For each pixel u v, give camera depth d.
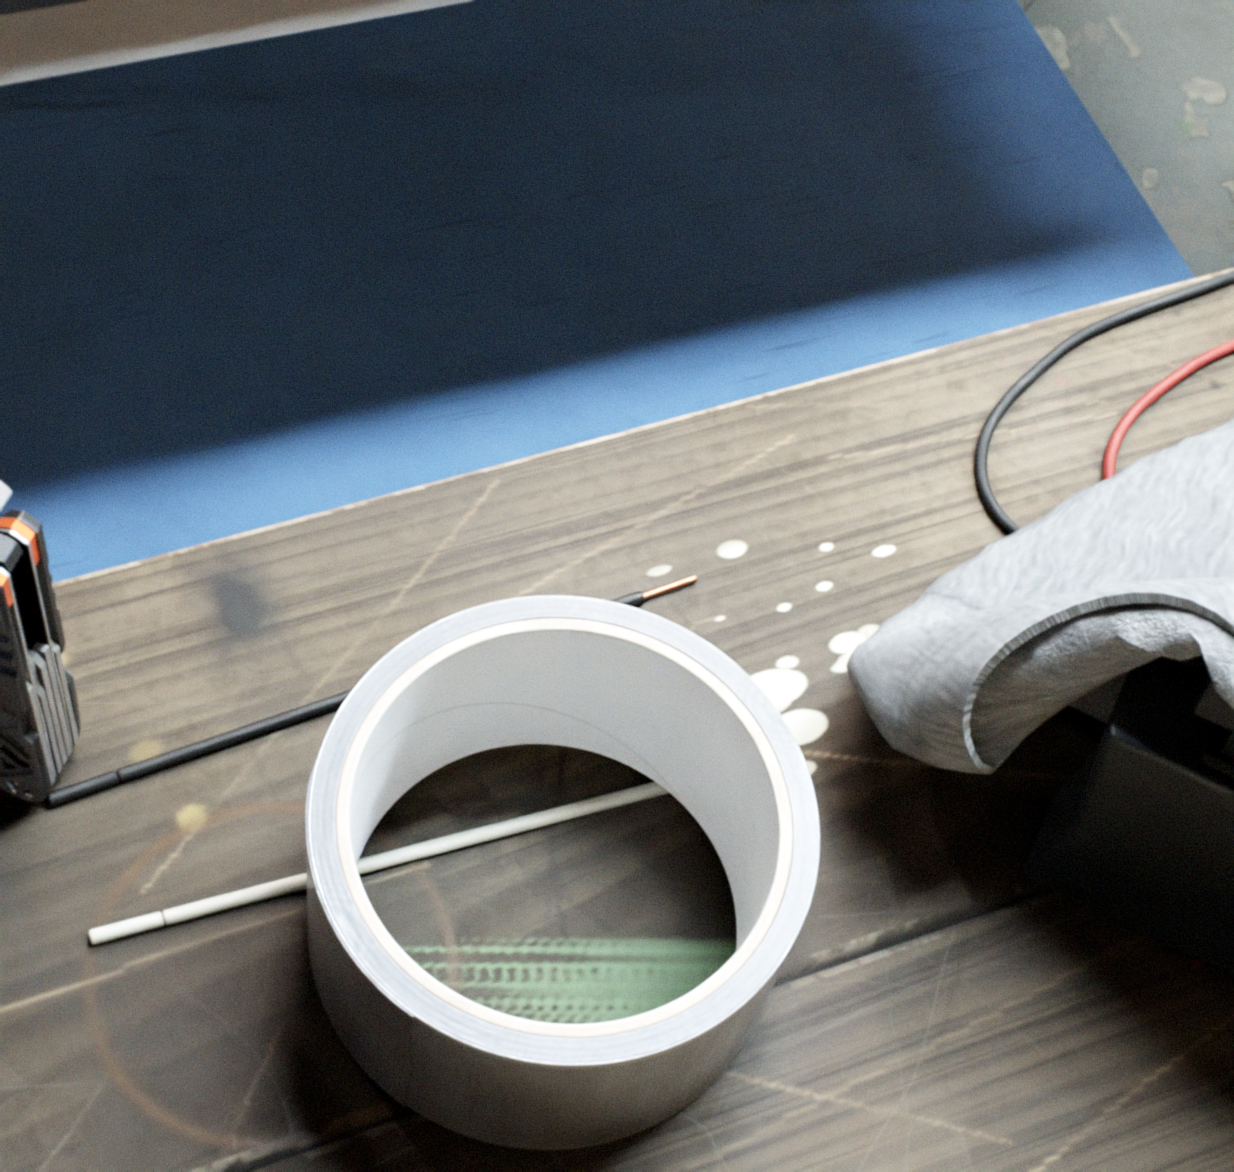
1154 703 0.463
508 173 1.496
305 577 0.540
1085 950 0.505
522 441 1.374
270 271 1.429
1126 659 0.449
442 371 1.398
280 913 0.491
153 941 0.485
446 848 0.501
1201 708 0.441
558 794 0.514
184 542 1.309
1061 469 0.581
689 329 1.436
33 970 0.478
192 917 0.487
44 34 0.896
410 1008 0.423
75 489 1.322
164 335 1.392
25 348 1.376
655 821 0.513
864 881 0.510
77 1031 0.472
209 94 1.509
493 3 1.584
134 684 0.519
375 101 1.520
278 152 1.486
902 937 0.505
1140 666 0.467
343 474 1.347
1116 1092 0.487
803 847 0.449
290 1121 0.466
